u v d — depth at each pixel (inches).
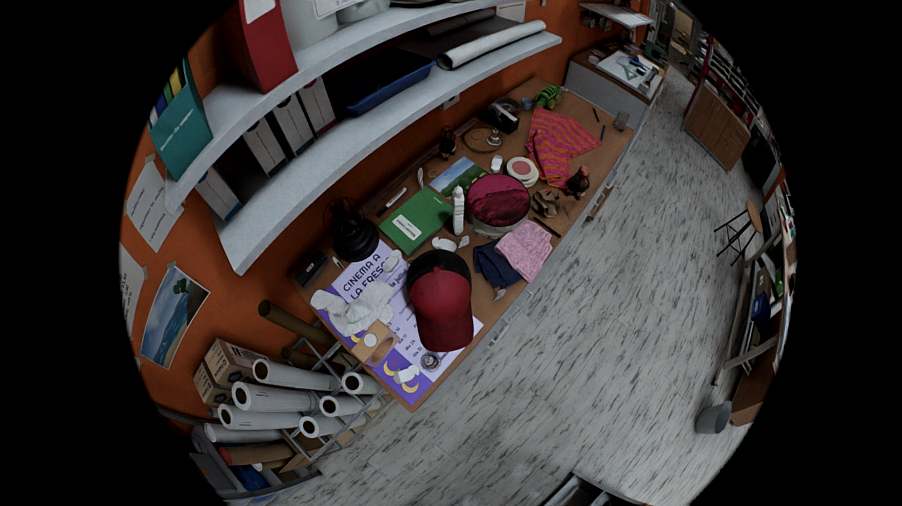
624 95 56.33
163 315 17.58
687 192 84.96
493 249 34.10
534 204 37.86
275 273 33.30
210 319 25.94
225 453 21.21
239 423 24.25
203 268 22.21
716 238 76.82
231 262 14.58
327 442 38.21
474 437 56.54
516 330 66.76
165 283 17.13
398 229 36.51
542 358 63.84
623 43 70.00
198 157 8.68
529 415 58.35
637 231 77.54
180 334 21.16
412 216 37.27
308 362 44.38
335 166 17.29
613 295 69.65
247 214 16.03
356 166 34.51
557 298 69.75
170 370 19.59
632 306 68.19
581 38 56.46
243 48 7.52
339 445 50.86
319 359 48.88
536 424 57.35
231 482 21.32
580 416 57.44
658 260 73.54
